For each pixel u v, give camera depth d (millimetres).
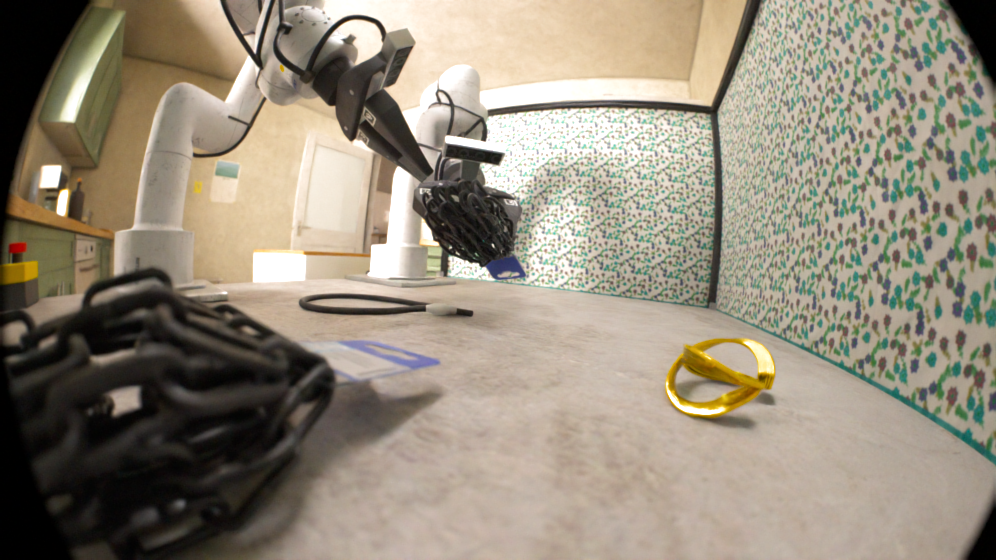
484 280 966
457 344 219
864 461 52
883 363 112
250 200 2110
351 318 259
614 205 799
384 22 1373
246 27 185
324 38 165
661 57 1588
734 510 57
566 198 849
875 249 133
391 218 636
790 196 304
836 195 191
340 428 89
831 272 210
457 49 1795
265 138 2074
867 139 118
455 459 85
